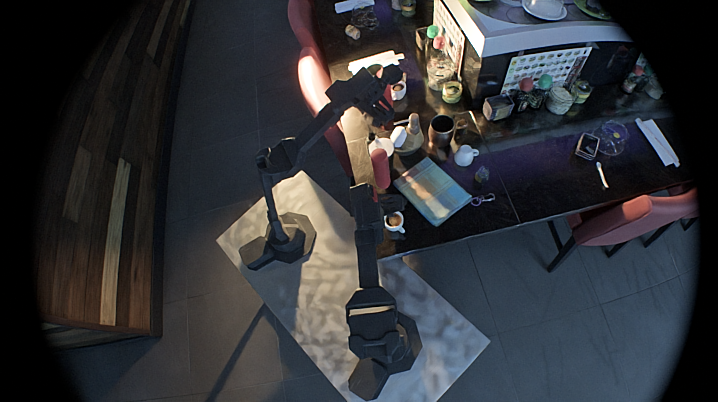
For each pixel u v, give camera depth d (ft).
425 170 3.450
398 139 3.294
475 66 3.199
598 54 3.057
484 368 4.799
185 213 6.759
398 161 3.590
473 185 3.342
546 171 3.267
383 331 1.788
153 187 6.644
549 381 4.563
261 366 5.345
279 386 5.184
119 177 5.610
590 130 3.357
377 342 1.763
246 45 8.595
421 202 3.314
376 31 4.462
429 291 3.255
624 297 4.774
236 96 7.826
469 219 3.217
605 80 3.509
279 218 3.162
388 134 3.744
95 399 5.560
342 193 6.296
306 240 3.648
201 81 8.344
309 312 3.375
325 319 3.322
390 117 2.478
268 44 8.424
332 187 6.382
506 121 3.561
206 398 5.282
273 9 9.097
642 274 4.835
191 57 8.909
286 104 7.408
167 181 7.140
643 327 4.547
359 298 1.885
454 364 2.975
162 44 7.835
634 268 4.897
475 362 4.852
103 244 4.915
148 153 6.658
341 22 4.672
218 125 7.552
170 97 7.880
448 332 3.086
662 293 4.657
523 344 4.824
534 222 3.146
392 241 3.264
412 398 2.926
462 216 3.240
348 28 4.399
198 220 6.631
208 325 5.759
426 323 3.149
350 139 3.806
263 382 5.243
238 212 6.532
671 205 2.572
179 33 8.932
